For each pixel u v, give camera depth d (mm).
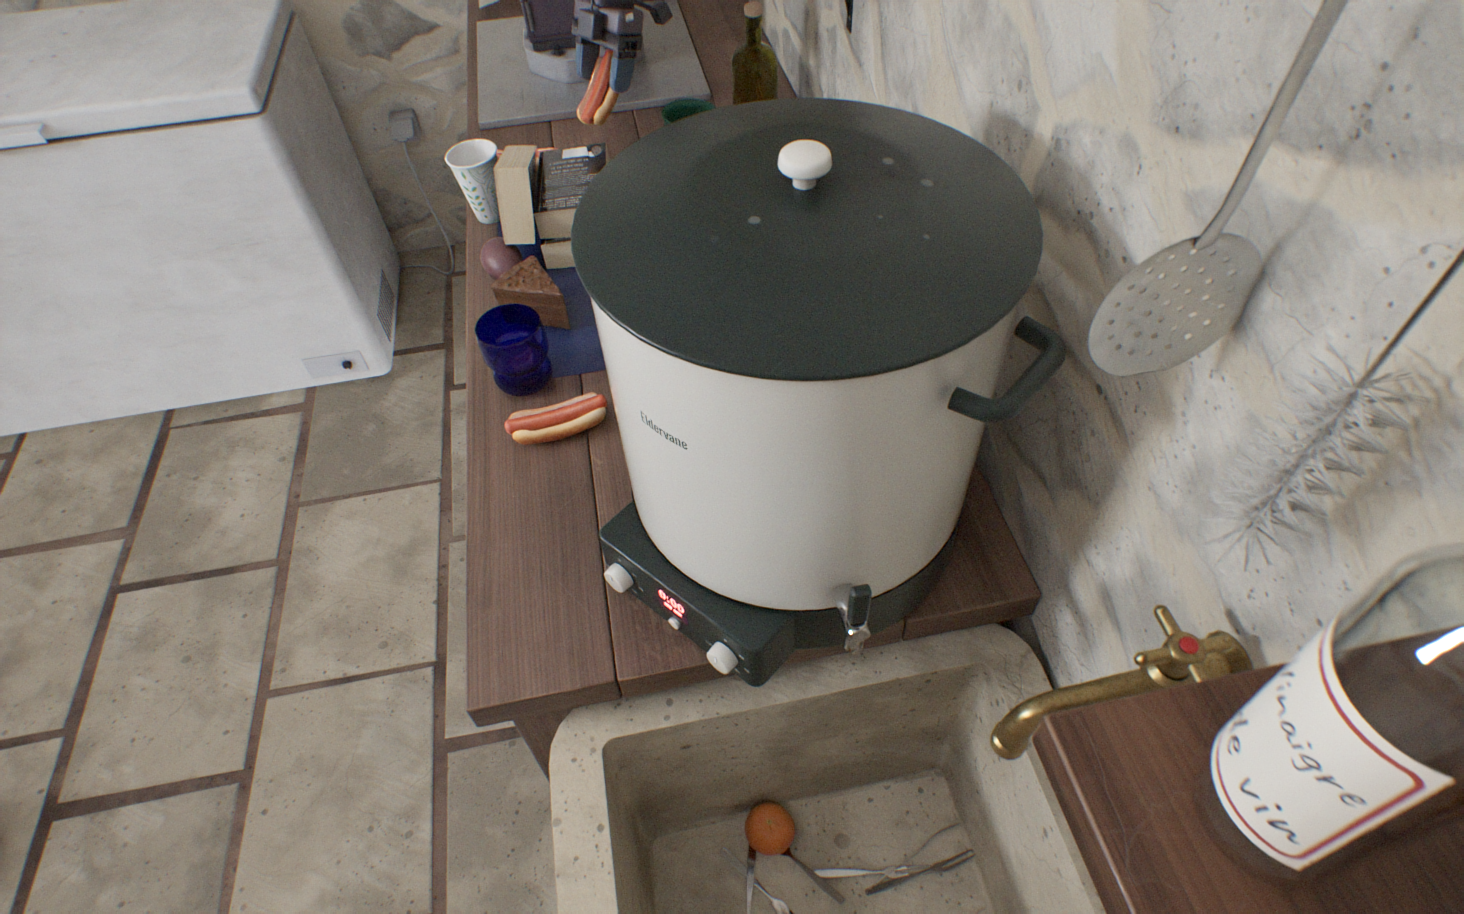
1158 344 564
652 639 903
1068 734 375
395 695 1802
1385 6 417
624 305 610
